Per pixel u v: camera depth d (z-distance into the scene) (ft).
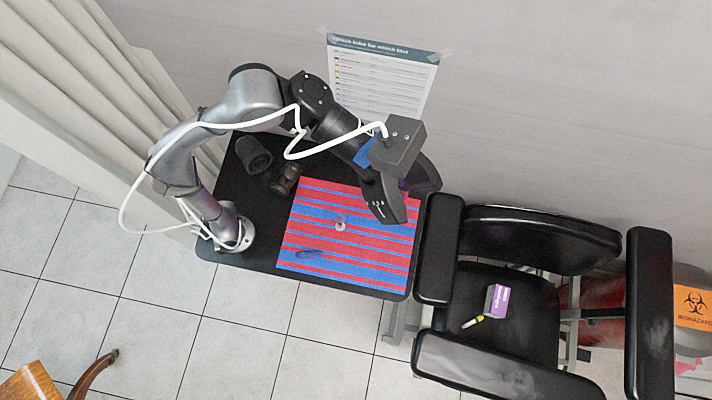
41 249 6.553
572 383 3.205
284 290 6.365
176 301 6.316
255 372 6.018
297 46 2.524
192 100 3.553
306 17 2.262
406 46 2.314
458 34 2.141
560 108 2.555
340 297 6.335
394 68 2.523
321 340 6.149
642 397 3.049
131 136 3.346
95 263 6.487
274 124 1.756
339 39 2.376
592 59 2.107
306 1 2.147
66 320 6.232
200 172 4.714
